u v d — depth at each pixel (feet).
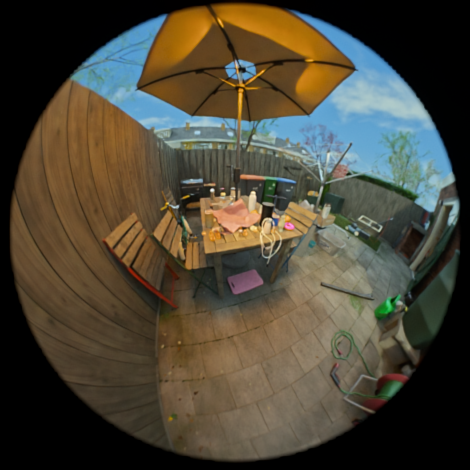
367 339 1.331
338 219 10.735
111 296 1.174
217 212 3.359
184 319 2.760
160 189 4.733
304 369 1.419
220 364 1.766
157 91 1.460
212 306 3.269
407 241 3.741
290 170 12.133
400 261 3.715
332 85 0.828
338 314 2.559
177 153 7.940
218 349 2.119
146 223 3.220
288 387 1.098
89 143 0.632
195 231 7.303
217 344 2.240
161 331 2.269
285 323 2.722
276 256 5.475
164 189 5.361
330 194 12.327
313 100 1.766
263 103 2.931
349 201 11.205
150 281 2.242
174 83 1.446
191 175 9.509
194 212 10.234
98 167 1.015
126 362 0.712
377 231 6.847
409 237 3.498
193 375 1.419
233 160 9.839
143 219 3.023
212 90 2.316
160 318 2.610
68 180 0.456
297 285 3.943
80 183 0.692
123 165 1.792
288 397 0.857
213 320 2.857
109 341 0.677
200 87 1.992
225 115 3.913
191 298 3.438
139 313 1.808
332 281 3.870
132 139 1.899
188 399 0.834
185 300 3.339
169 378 1.195
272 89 2.088
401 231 4.556
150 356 1.381
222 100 2.911
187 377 1.341
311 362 1.532
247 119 4.342
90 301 0.693
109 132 0.994
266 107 3.127
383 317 1.475
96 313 0.713
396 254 4.566
